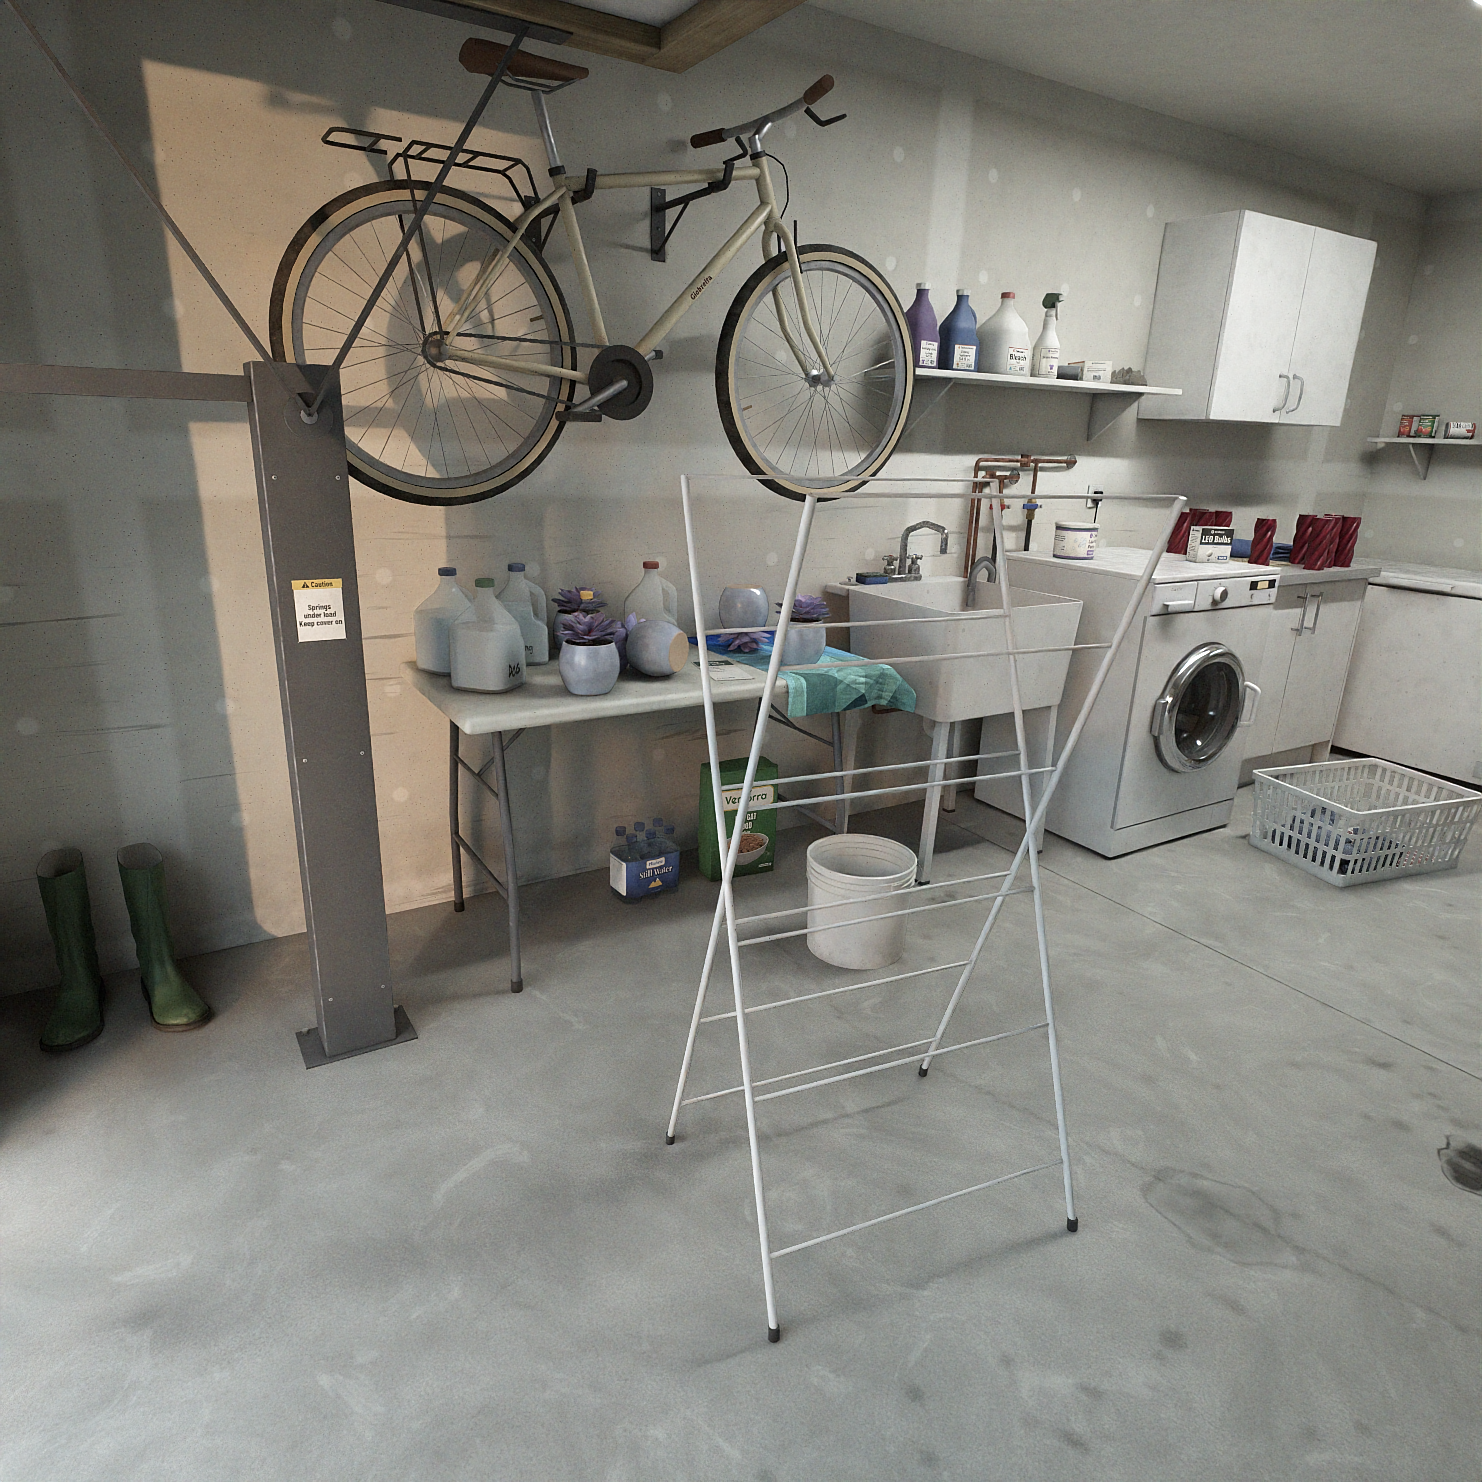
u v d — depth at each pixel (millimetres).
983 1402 1451
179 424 2236
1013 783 3671
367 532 2512
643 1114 2036
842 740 3558
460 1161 1889
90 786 2342
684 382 2854
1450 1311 1633
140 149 2066
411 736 2718
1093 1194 1861
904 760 3752
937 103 3040
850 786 3425
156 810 2432
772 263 2521
